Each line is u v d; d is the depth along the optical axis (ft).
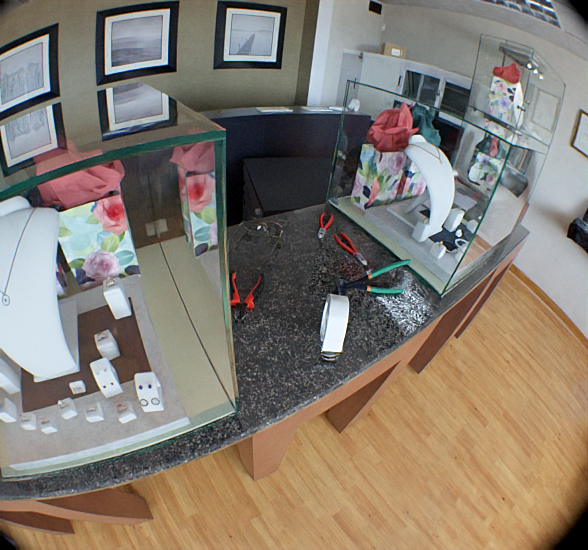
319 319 2.167
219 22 6.838
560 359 5.239
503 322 6.278
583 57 2.632
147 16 5.509
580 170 4.710
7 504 0.676
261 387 1.709
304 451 3.930
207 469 3.536
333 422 4.209
